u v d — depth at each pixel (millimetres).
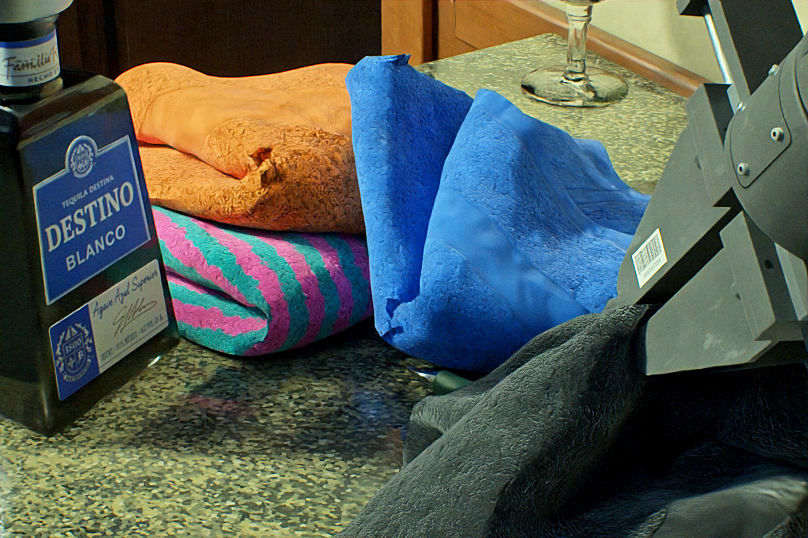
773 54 433
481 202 611
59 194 540
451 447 480
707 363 445
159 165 661
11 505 537
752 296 412
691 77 854
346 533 485
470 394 562
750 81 425
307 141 641
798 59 378
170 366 615
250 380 607
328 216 629
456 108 681
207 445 569
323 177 630
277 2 2076
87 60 2011
